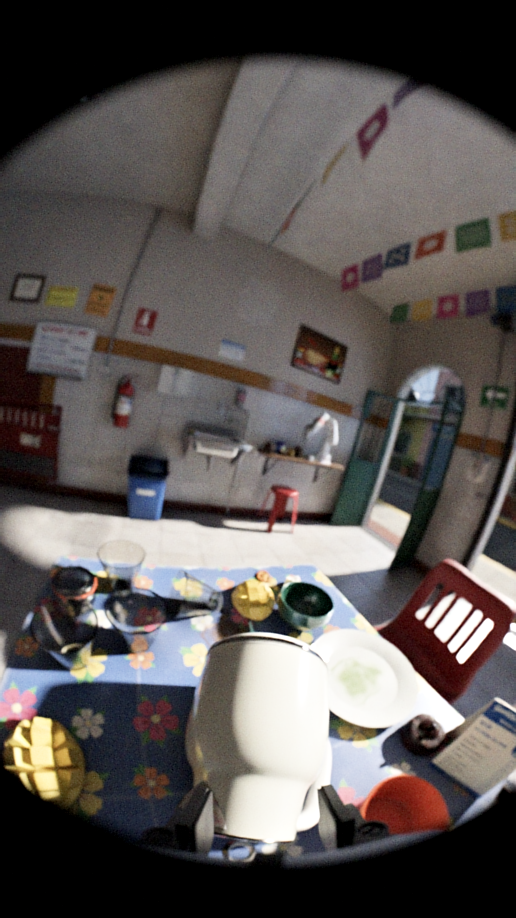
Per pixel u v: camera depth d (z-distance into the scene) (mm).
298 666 209
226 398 2343
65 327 1559
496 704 150
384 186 994
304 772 113
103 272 1557
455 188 768
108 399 1908
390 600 1693
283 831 63
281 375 2505
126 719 183
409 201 1044
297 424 2719
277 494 2474
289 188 1235
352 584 1854
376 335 2841
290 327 2397
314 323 2484
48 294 1400
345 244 1778
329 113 549
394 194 1033
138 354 1913
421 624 748
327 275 2375
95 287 1573
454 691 491
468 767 120
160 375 1934
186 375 2019
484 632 1301
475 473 1902
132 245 1574
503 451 1619
